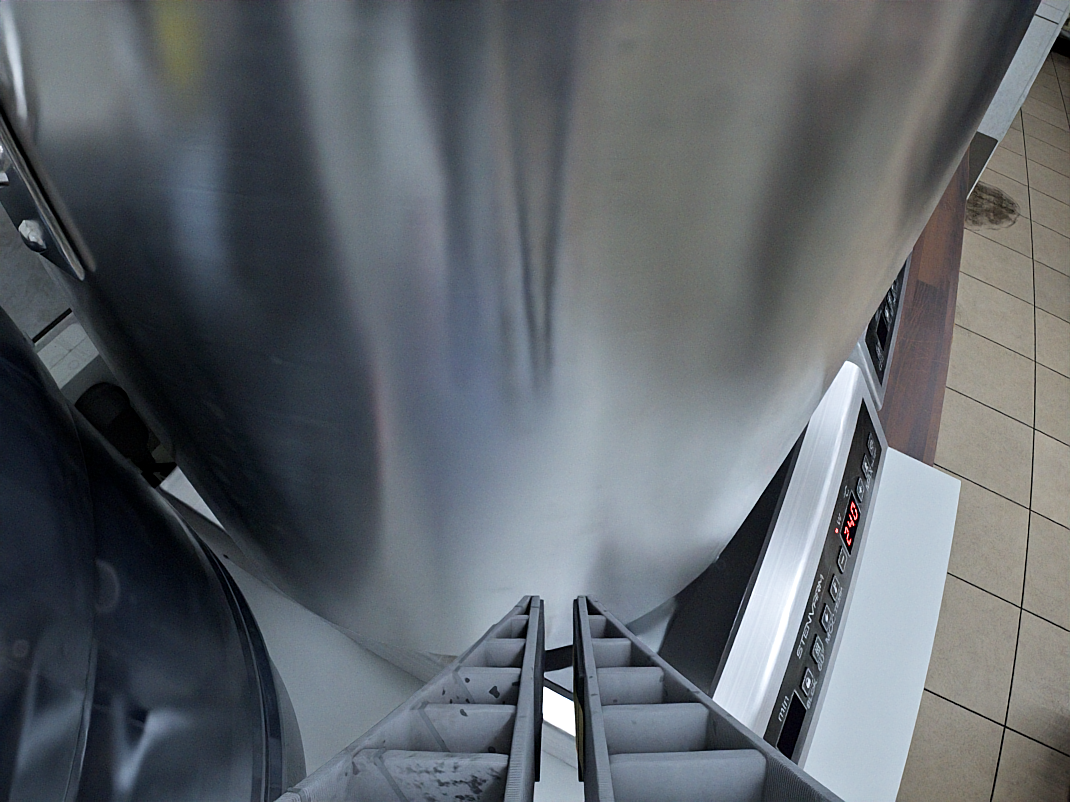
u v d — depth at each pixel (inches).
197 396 6.38
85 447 7.44
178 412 7.01
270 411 6.10
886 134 4.40
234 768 8.12
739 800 3.24
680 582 12.18
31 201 4.60
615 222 4.27
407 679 16.29
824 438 16.57
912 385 25.08
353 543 8.31
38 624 4.74
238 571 17.74
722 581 14.07
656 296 4.94
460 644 11.41
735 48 3.41
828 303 6.08
